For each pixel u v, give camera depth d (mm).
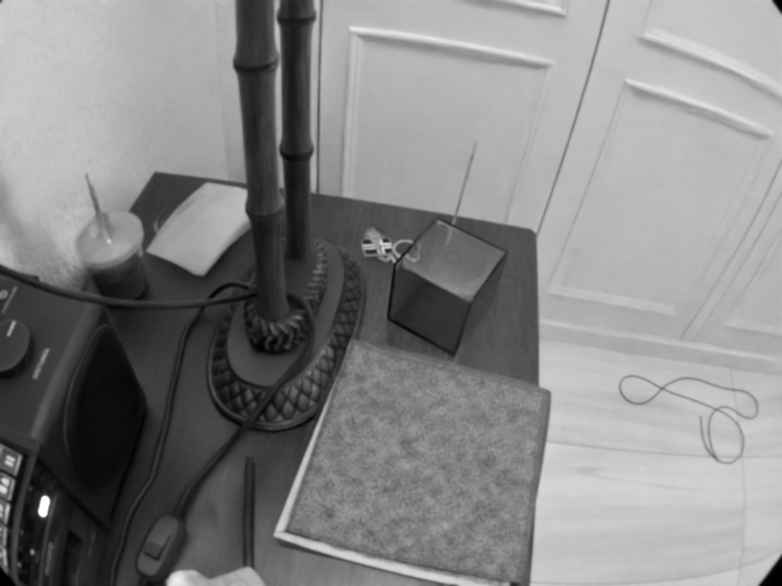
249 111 333
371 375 517
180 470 453
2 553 230
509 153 966
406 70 882
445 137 964
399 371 523
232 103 977
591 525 1008
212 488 446
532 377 543
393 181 1051
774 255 1001
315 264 523
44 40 436
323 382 504
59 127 517
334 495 441
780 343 1190
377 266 621
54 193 538
